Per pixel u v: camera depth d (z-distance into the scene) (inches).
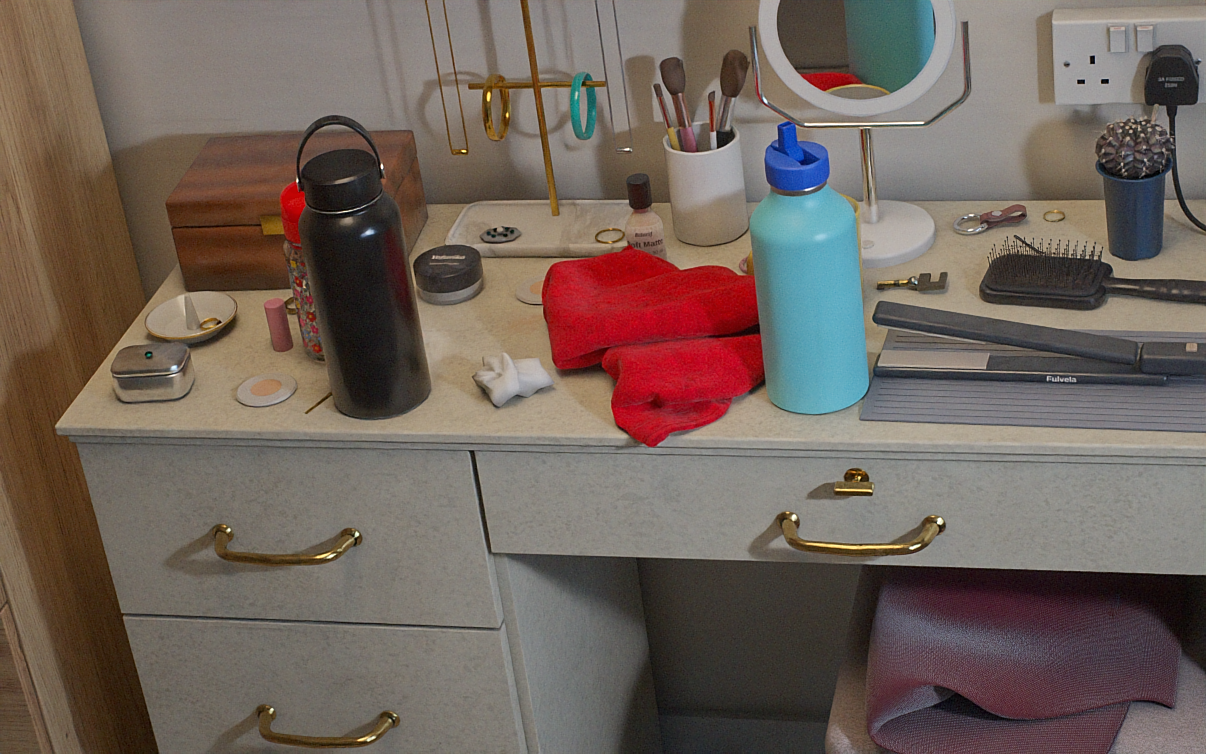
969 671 87.53
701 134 96.97
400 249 86.00
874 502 84.89
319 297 86.29
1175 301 88.45
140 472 91.47
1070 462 82.32
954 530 84.74
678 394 84.92
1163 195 90.44
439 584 91.03
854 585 108.54
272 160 98.63
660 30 96.92
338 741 93.91
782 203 81.86
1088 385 84.14
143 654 96.13
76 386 101.94
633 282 92.29
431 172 102.56
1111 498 82.68
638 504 87.16
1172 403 82.50
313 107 102.22
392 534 90.32
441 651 92.66
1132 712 87.75
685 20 96.47
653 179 100.39
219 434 89.12
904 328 84.95
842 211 82.17
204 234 96.89
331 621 93.45
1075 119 94.95
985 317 84.97
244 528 91.73
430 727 94.74
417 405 88.69
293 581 92.52
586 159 100.61
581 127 96.01
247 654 94.92
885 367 85.98
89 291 102.98
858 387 84.96
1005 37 93.87
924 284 90.98
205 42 101.78
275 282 97.46
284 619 93.61
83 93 102.27
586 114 99.55
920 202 97.37
